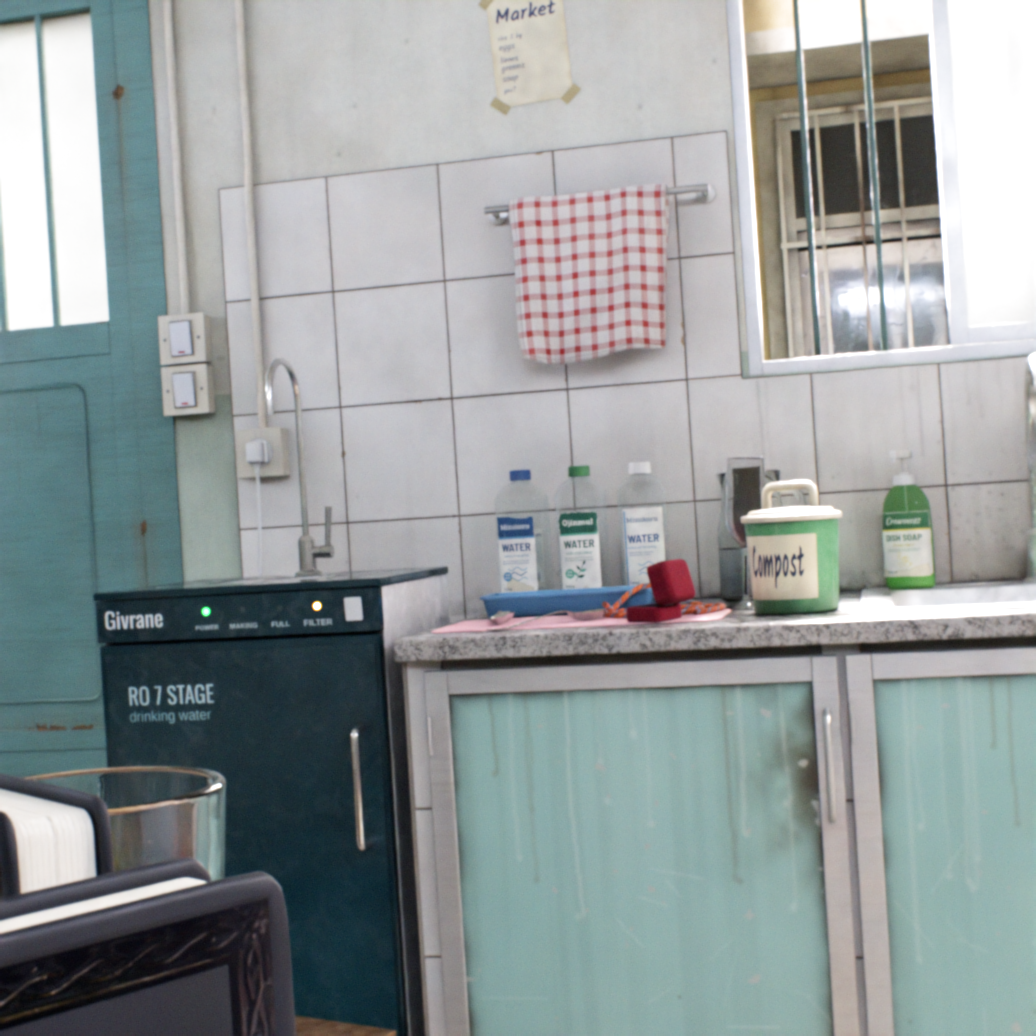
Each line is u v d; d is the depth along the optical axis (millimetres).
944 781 1952
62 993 147
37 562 2870
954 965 1953
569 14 2631
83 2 2831
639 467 2526
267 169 2755
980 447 2485
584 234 2546
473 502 2671
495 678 2074
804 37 4828
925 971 1961
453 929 2092
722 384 2574
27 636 2877
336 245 2719
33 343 2863
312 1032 1726
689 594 2103
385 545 2707
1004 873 1938
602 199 2545
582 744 2054
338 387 2723
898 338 5153
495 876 2083
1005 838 1937
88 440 2844
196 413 2755
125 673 2224
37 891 160
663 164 2591
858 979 1995
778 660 1991
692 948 2026
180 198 2777
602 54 2619
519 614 2391
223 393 2779
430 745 2090
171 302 2799
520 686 2067
